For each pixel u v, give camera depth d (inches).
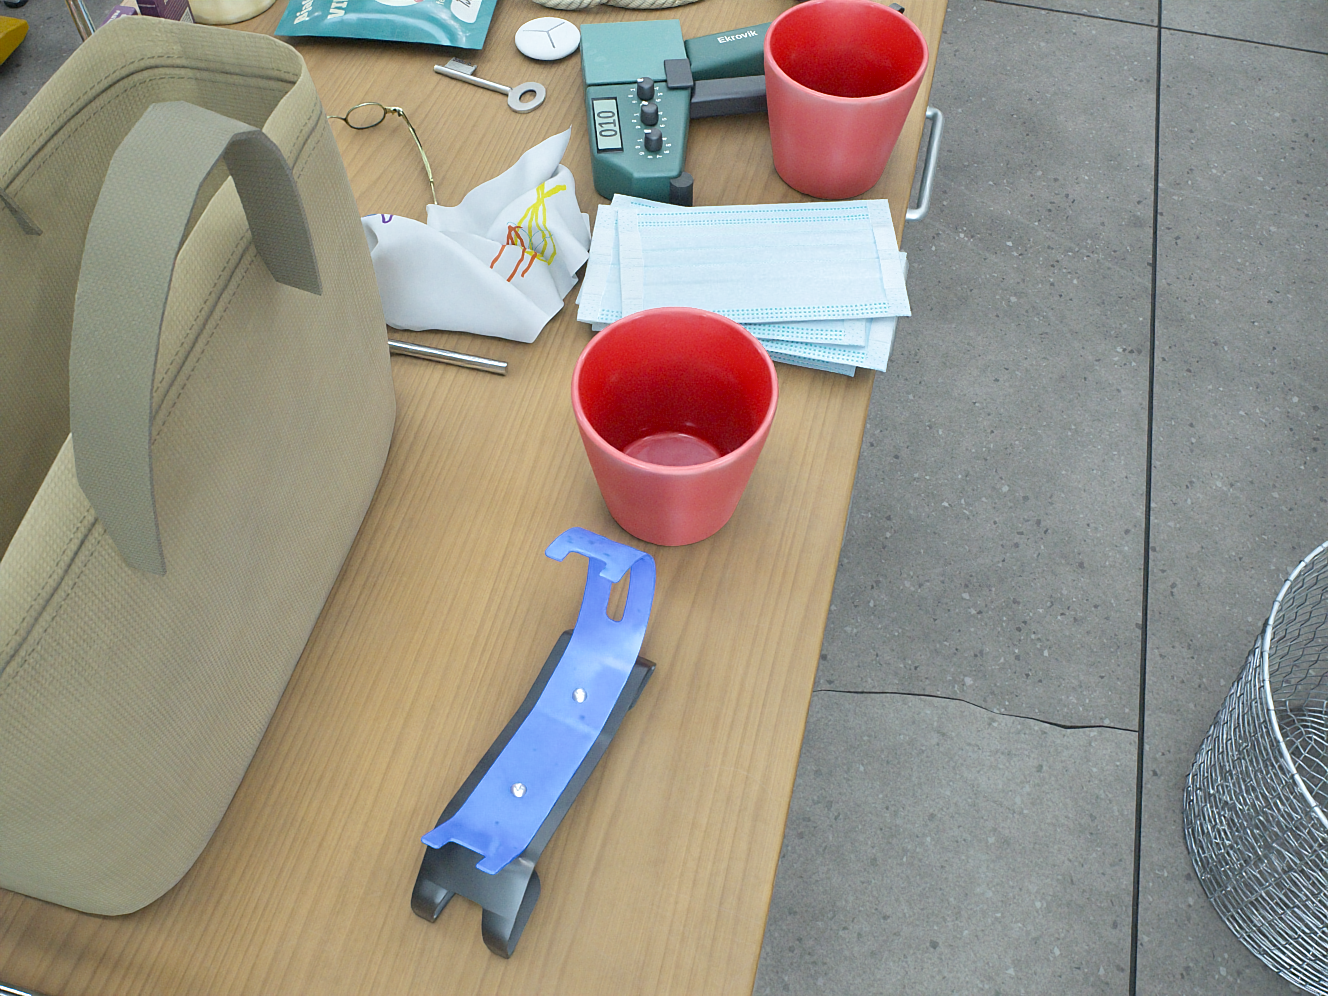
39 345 22.00
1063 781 61.35
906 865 58.88
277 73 21.62
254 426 20.22
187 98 22.58
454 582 25.92
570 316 30.26
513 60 36.07
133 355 14.47
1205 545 69.40
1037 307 79.80
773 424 28.38
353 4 35.97
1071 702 63.82
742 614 25.52
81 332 14.39
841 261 29.60
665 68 33.40
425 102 34.94
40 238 21.33
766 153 33.78
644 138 31.52
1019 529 69.94
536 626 25.33
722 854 22.64
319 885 22.26
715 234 30.16
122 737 17.93
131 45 21.40
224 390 19.11
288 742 23.83
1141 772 61.88
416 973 21.39
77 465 15.70
